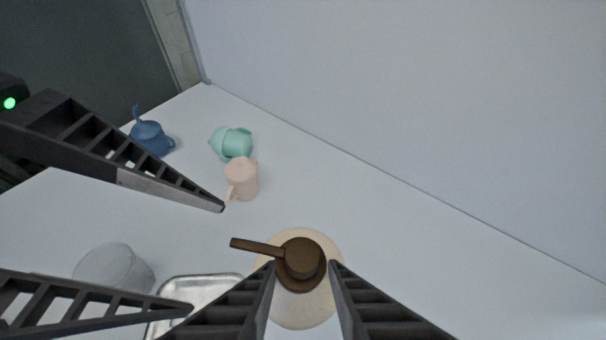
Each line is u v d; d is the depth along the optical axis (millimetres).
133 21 1531
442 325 455
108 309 103
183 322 78
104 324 102
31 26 1191
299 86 639
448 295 488
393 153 612
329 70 556
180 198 161
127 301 112
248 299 99
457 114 463
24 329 87
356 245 537
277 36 574
